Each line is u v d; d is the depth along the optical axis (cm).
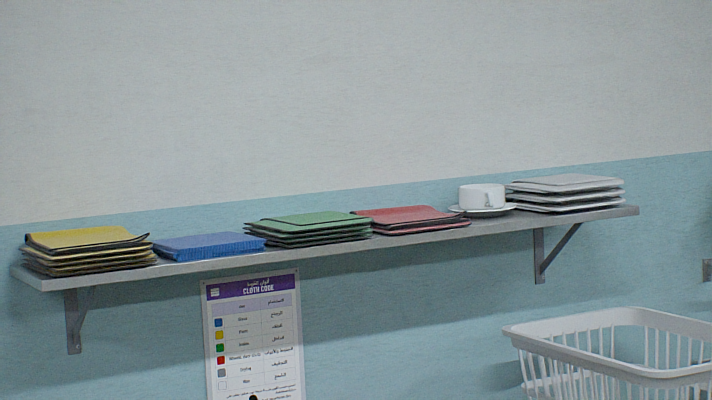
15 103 283.5
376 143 322.2
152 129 297.2
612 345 340.8
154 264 276.8
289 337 315.5
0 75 281.7
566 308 350.6
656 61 357.5
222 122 304.4
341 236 297.0
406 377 330.9
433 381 334.4
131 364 299.3
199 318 305.6
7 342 286.6
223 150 305.0
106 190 293.7
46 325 290.1
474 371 339.5
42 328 289.8
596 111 350.1
